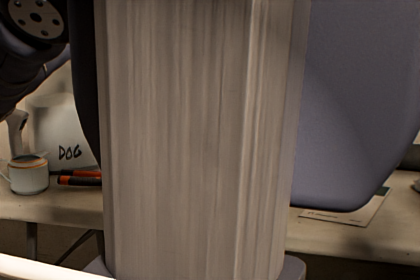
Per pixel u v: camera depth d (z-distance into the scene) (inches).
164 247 16.88
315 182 18.10
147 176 16.18
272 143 14.71
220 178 15.17
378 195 42.50
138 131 15.74
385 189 43.50
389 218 38.96
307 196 18.41
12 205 45.74
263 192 15.25
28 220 45.72
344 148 17.28
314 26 16.33
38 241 76.72
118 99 15.63
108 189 17.29
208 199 15.58
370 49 15.91
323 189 18.07
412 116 16.14
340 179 17.71
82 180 46.89
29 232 51.73
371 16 15.58
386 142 16.68
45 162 46.82
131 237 17.29
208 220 15.84
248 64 13.66
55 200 45.62
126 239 17.41
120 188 16.77
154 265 17.31
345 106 16.80
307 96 17.18
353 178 17.51
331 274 63.32
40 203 45.21
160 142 15.56
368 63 16.07
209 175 15.28
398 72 15.82
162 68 14.69
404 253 35.72
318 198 18.28
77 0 19.38
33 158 48.69
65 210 44.07
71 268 76.55
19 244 78.17
